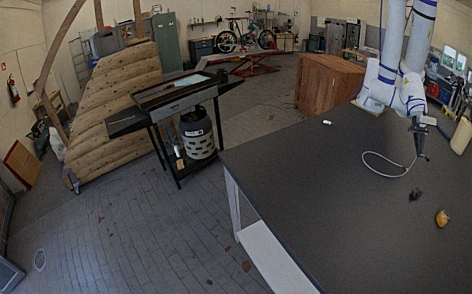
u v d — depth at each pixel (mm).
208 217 1326
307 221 405
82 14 2670
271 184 515
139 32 1716
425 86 3186
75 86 3533
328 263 304
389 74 536
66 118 3045
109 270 857
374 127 724
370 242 318
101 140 1499
